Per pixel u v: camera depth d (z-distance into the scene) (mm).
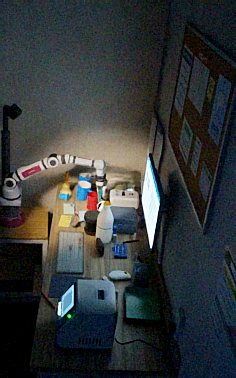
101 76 2900
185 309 1831
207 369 1494
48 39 2781
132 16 2742
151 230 2201
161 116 2722
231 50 1493
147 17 2749
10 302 3024
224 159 1471
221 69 1539
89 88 2932
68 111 2996
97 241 2518
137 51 2839
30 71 2865
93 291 1917
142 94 2967
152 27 2777
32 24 2737
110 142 3111
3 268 3106
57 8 2702
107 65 2870
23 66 2849
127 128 3070
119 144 3121
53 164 2729
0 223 2882
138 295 2232
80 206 2942
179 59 2224
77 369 1816
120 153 3152
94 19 2740
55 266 2368
